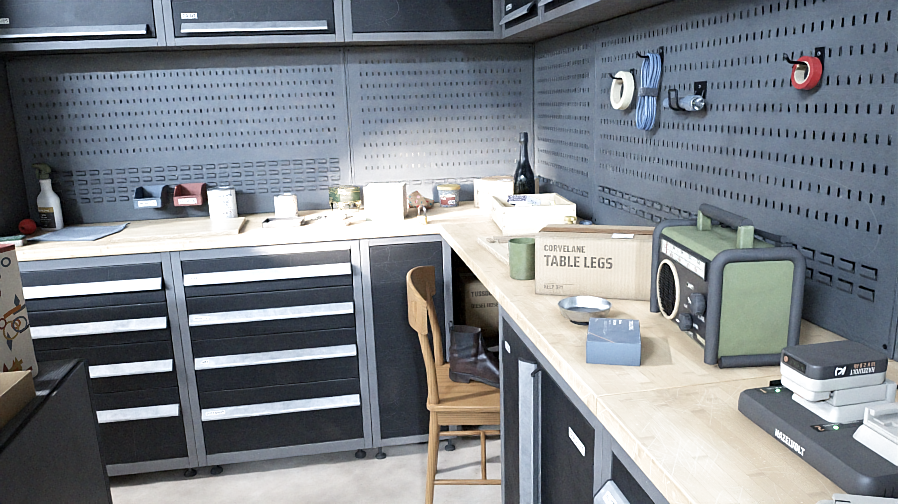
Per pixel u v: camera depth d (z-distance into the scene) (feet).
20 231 8.324
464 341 7.328
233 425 8.270
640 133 6.453
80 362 4.908
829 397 2.738
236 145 9.416
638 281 4.809
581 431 3.695
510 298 5.004
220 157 9.165
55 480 4.243
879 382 2.742
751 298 3.509
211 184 9.203
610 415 3.148
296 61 9.068
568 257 4.935
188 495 8.034
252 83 9.029
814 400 2.726
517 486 5.273
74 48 7.975
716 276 3.450
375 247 8.096
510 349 5.191
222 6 8.175
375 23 8.540
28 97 8.566
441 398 7.083
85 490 4.736
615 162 7.083
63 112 8.682
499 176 9.507
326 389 8.383
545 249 4.977
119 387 7.913
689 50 5.456
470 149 9.761
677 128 5.747
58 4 7.842
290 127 9.244
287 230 8.049
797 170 4.269
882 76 3.536
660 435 2.909
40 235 8.187
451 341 7.412
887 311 3.617
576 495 3.853
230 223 8.385
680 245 3.963
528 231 7.355
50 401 4.277
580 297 4.589
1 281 4.337
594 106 7.535
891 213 3.545
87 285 7.552
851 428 2.673
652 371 3.592
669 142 5.904
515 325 4.971
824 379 2.683
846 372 2.695
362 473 8.430
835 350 2.820
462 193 9.884
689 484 2.531
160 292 7.757
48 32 7.816
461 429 9.002
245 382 8.177
